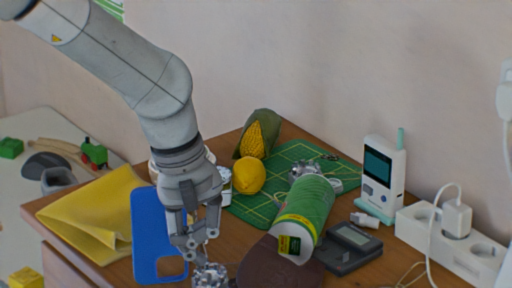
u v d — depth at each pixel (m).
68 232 1.887
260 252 1.662
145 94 1.383
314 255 1.819
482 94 1.804
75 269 1.858
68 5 1.320
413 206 1.876
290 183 2.001
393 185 1.885
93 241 1.865
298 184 1.882
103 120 2.771
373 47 1.966
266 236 1.678
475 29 1.778
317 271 1.657
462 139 1.865
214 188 1.465
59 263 1.888
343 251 1.828
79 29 1.330
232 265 1.818
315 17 2.062
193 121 1.427
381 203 1.917
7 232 2.485
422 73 1.893
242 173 1.951
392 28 1.918
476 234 1.811
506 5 1.717
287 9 2.116
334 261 1.806
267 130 2.056
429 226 1.787
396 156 1.862
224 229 1.900
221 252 1.847
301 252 1.765
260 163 1.971
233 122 2.351
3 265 2.386
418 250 1.852
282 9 2.127
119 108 2.695
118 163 2.721
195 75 2.411
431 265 1.819
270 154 2.092
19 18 1.322
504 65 1.740
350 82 2.038
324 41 2.061
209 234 1.497
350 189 1.996
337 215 1.935
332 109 2.097
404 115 1.954
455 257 1.787
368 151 1.904
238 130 2.170
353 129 2.067
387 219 1.907
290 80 2.168
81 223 1.856
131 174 2.000
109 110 2.735
